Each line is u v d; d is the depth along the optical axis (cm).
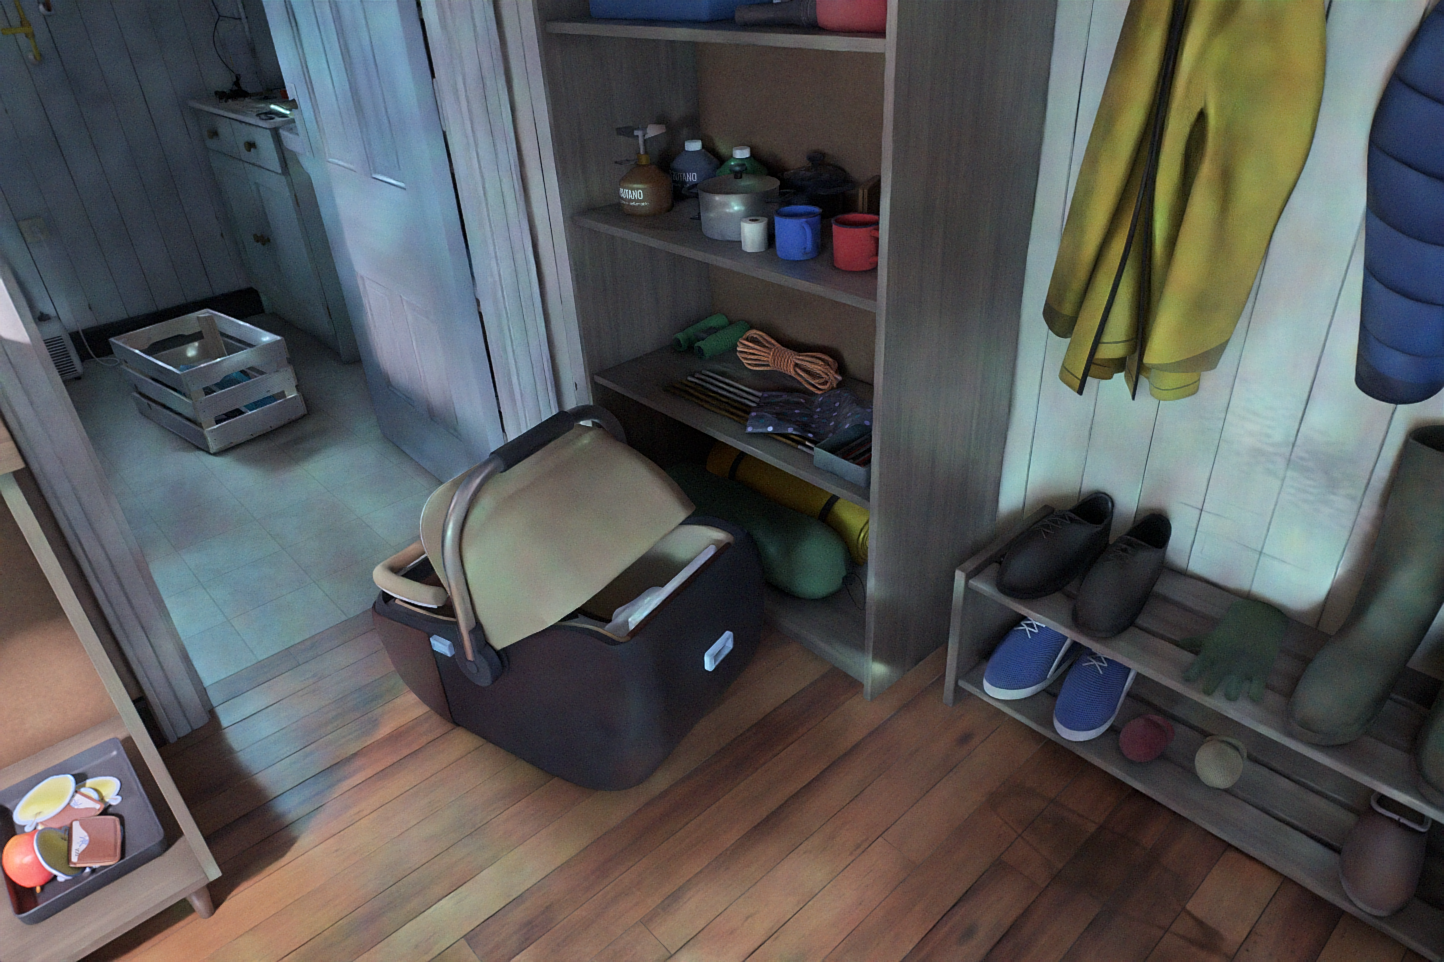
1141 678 172.2
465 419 226.8
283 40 224.4
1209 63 121.8
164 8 333.8
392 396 264.6
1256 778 151.4
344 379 327.4
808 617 190.8
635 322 215.3
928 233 139.2
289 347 356.4
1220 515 155.4
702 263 222.8
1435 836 140.6
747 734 174.6
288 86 233.1
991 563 166.6
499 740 170.4
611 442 163.9
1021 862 148.3
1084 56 143.0
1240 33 121.6
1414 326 114.0
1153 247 135.5
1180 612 152.4
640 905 145.1
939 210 139.0
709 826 157.2
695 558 155.9
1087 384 164.3
